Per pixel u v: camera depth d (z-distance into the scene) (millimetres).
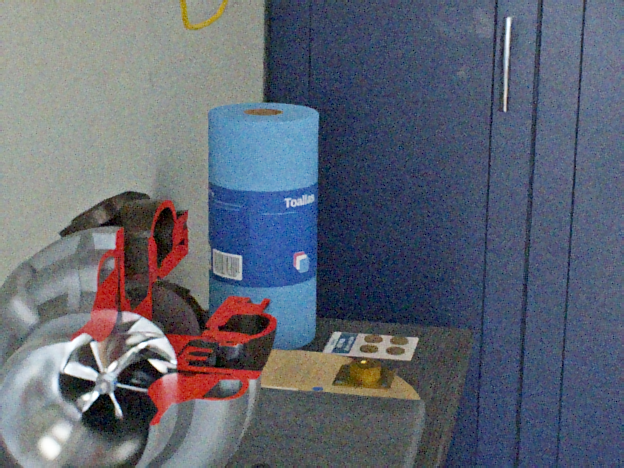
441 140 2092
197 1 1738
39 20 1238
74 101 1335
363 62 2084
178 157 1697
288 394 1152
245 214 1558
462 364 1573
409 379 1525
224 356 983
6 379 858
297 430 1081
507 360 2158
